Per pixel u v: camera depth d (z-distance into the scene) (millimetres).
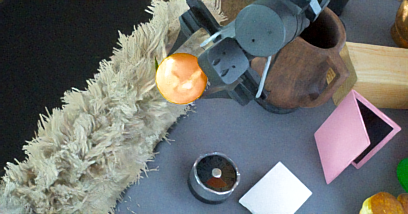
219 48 607
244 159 829
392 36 1102
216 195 739
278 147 862
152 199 744
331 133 842
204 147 821
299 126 901
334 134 833
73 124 707
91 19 1895
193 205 757
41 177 628
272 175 811
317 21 848
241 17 577
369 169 890
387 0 1207
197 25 674
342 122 812
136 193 742
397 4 1211
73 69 1743
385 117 783
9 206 603
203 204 762
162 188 758
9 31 1757
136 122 733
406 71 934
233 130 856
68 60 1759
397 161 920
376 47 945
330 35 841
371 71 905
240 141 847
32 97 1635
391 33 1106
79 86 1711
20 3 1843
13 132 1544
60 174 662
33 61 1715
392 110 992
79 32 1843
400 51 961
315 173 852
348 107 798
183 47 837
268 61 653
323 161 861
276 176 812
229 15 2123
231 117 870
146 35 814
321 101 816
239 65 616
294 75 815
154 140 794
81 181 665
